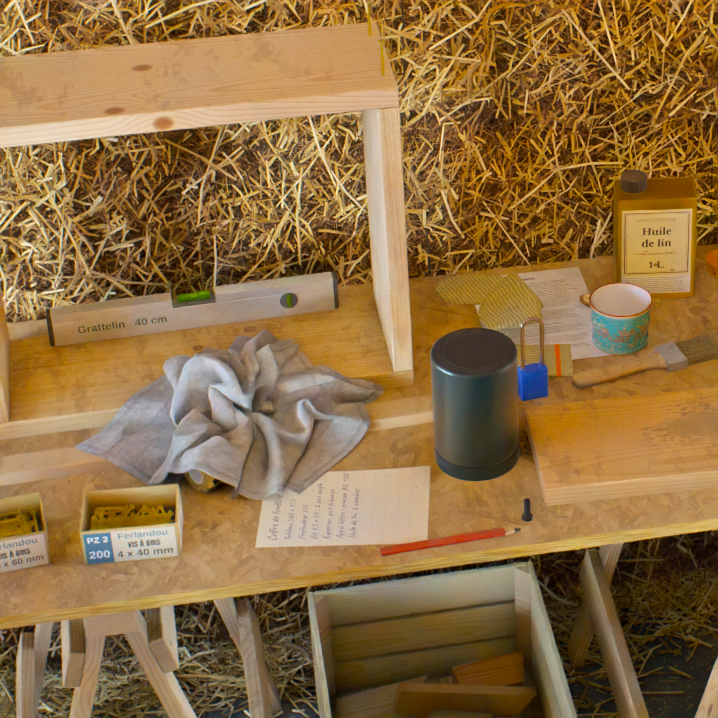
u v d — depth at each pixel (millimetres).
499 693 3289
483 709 3294
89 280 3007
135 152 2977
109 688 3401
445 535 2593
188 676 3423
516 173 3149
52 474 2678
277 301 2946
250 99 2596
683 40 3049
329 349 2890
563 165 3132
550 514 2630
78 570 2530
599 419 2757
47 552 2528
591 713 3372
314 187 3052
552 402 2835
